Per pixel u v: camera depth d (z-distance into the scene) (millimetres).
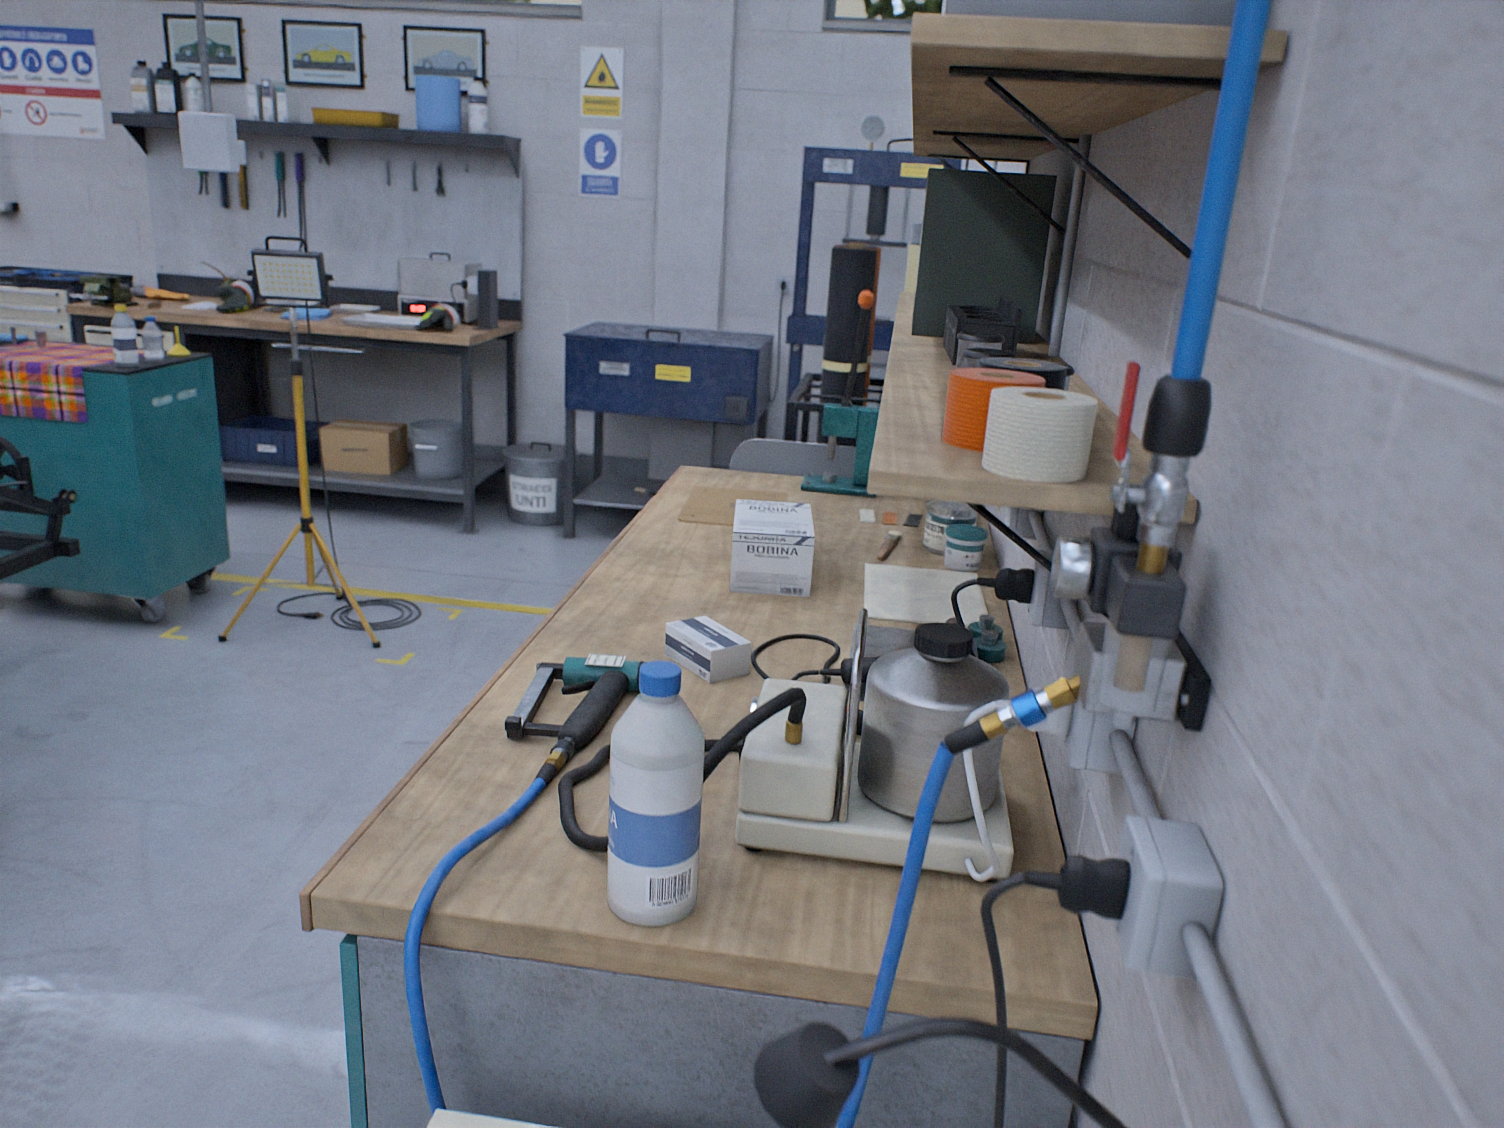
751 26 5060
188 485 3994
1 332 5418
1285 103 750
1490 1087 406
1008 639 1829
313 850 2721
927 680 1152
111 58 5500
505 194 5348
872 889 1141
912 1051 1038
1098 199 1474
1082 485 867
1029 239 1719
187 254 5657
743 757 1150
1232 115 657
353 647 3890
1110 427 1113
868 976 1020
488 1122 1008
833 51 5045
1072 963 1048
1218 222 675
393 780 3057
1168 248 1049
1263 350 744
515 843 1181
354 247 5528
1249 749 701
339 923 1084
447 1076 1125
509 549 5023
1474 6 502
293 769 3080
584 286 5523
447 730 1414
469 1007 1094
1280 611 665
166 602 4180
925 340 1733
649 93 5207
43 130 5653
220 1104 1972
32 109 5627
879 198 4792
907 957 1042
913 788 1162
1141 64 806
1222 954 704
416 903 1056
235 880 2589
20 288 5297
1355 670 554
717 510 2449
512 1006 1086
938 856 1153
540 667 1540
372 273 5555
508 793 1277
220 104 5495
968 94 1098
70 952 2323
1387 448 546
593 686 1495
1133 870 742
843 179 4760
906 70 5028
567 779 1279
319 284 3638
